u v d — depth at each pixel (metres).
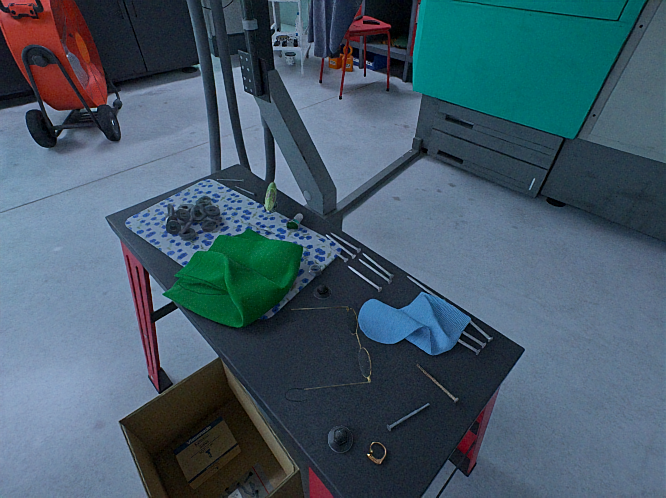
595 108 1.460
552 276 1.454
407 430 0.442
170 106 2.694
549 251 1.561
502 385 1.117
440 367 0.504
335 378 0.490
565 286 1.415
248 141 2.300
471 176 2.005
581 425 1.036
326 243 0.686
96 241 1.591
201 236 0.698
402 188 1.916
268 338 0.536
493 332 0.547
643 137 1.385
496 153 1.827
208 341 0.553
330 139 2.329
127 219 0.735
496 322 1.288
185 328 1.261
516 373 1.146
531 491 0.918
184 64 3.154
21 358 1.180
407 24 3.460
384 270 0.632
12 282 1.416
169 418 0.913
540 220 1.718
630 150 1.445
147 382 1.118
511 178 1.832
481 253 1.549
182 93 2.887
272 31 3.726
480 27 1.588
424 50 1.814
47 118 2.092
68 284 1.409
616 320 1.300
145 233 0.704
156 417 0.880
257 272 0.604
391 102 2.789
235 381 0.889
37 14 1.888
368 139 2.332
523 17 1.464
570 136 1.538
